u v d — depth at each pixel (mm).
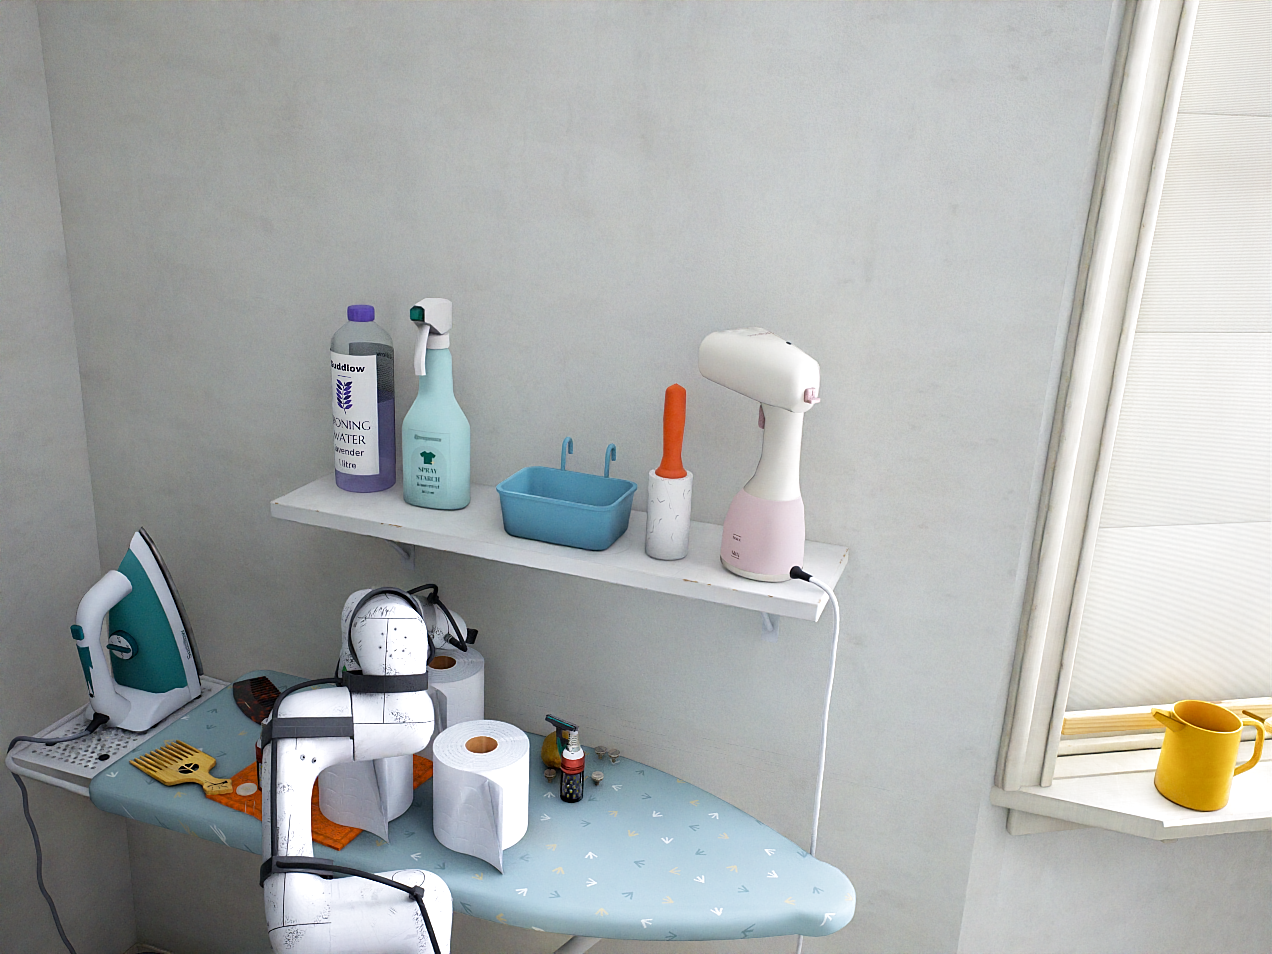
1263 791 1512
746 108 1353
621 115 1406
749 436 1466
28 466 1746
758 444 1465
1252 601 1525
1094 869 1582
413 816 1471
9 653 1767
